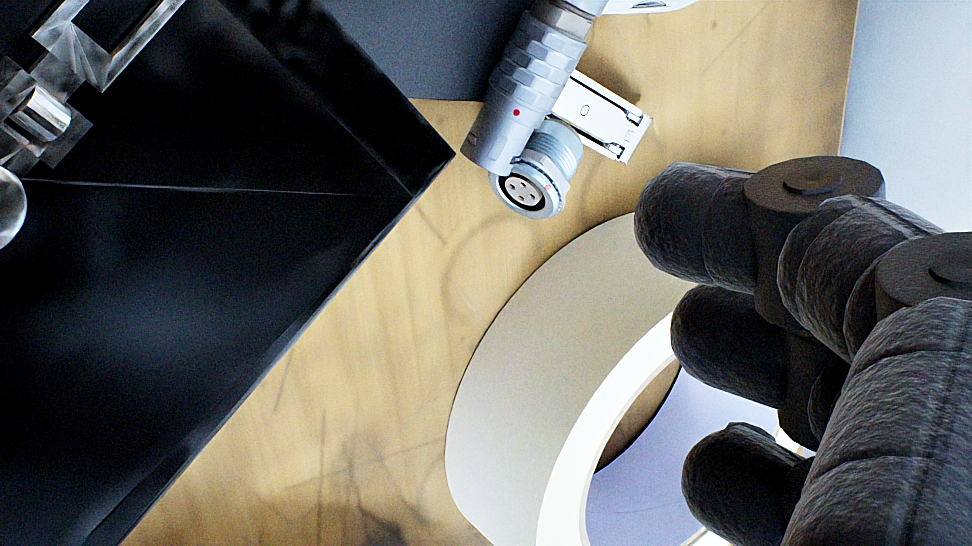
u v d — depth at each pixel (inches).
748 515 6.69
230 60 4.76
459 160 11.86
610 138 12.44
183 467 5.55
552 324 12.83
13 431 4.92
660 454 15.75
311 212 5.34
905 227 5.22
